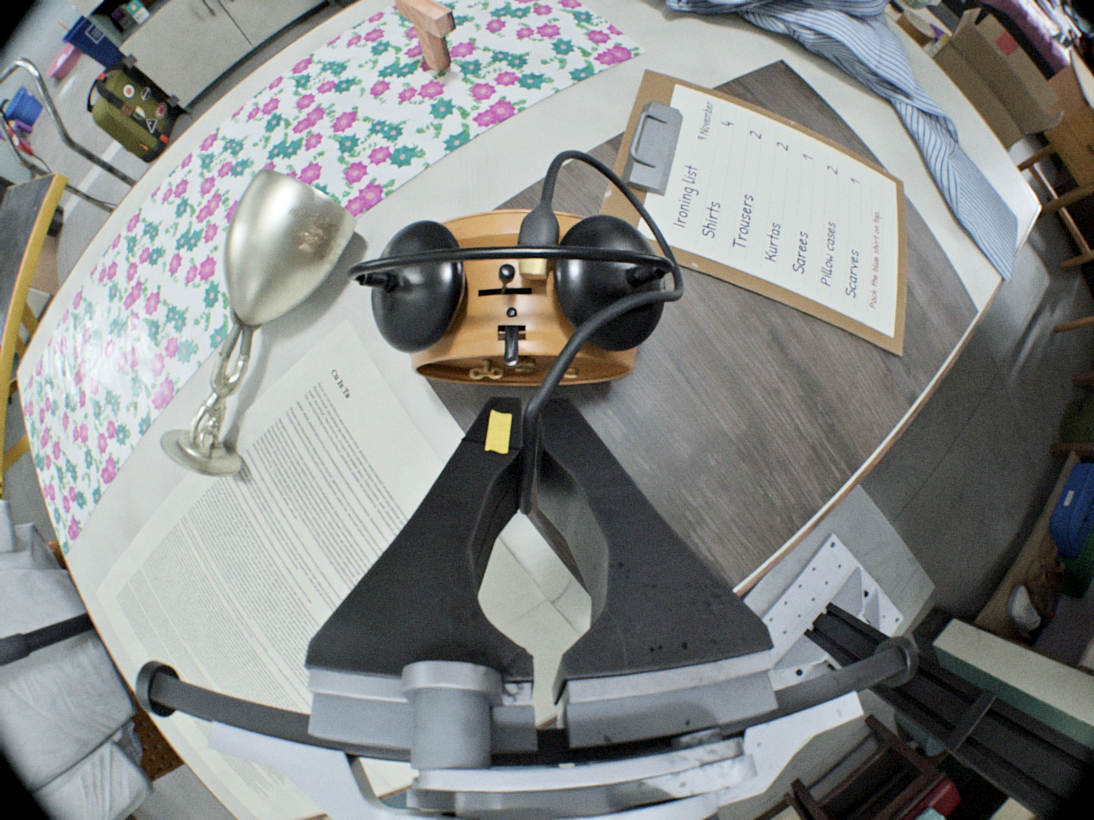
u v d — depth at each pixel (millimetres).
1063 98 470
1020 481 981
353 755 59
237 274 202
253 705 57
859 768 782
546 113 281
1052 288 1040
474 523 90
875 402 263
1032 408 1001
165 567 254
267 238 197
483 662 67
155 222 278
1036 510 971
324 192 276
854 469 259
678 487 259
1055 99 371
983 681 632
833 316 264
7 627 192
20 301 410
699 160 271
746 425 262
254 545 257
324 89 284
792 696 68
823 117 281
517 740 58
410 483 261
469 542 86
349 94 283
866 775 904
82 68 1193
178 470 262
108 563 254
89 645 310
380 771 243
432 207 275
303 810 237
